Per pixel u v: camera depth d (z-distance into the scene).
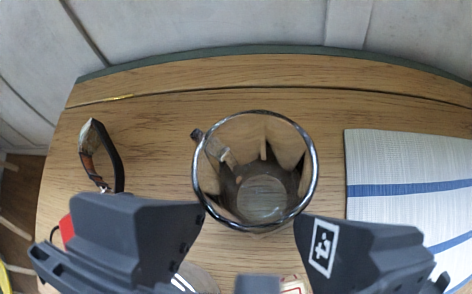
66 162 0.274
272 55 0.284
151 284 0.071
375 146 0.207
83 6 0.222
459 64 0.214
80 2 0.212
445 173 0.175
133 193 0.237
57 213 0.242
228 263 0.194
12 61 0.275
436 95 0.222
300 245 0.113
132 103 0.290
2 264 0.391
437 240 0.148
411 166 0.191
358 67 0.258
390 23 0.222
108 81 0.322
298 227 0.121
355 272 0.060
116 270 0.055
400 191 0.184
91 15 0.243
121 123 0.279
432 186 0.175
